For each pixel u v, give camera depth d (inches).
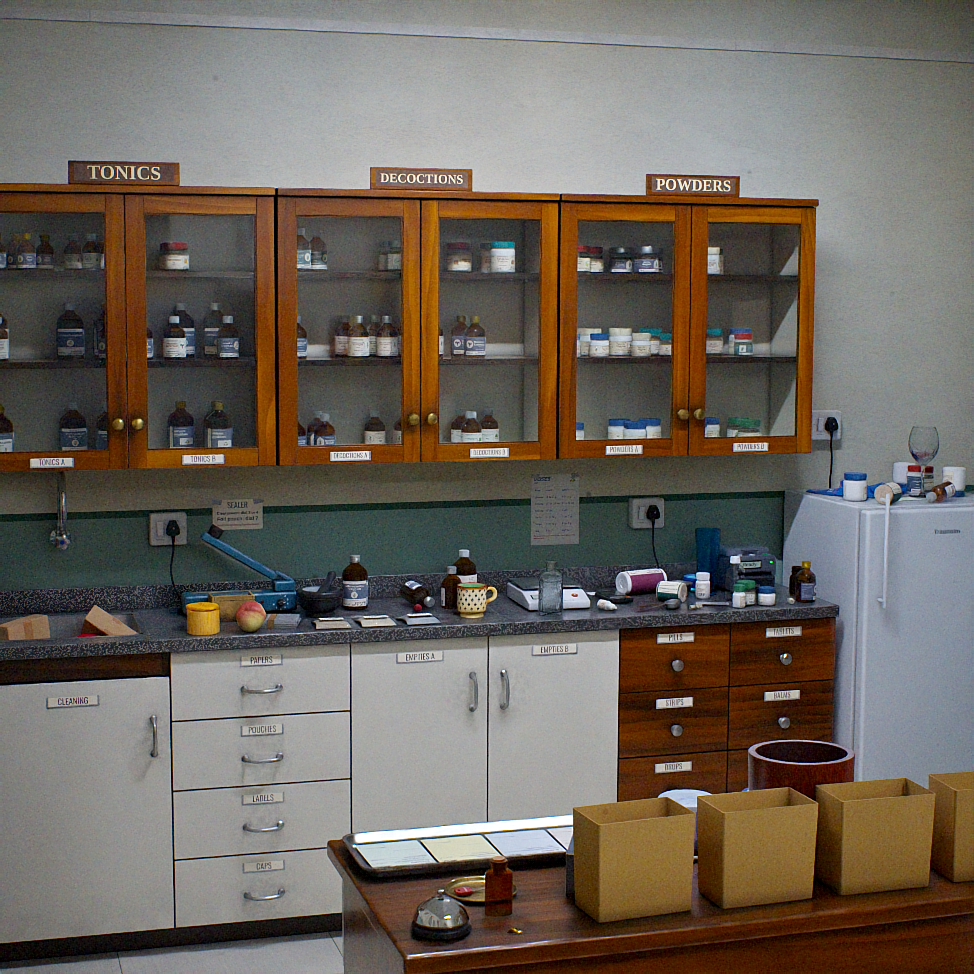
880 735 208.54
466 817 199.44
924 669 209.30
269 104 203.68
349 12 205.17
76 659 186.01
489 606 207.66
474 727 198.58
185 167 201.73
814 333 226.27
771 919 101.80
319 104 205.31
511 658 198.97
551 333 204.18
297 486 209.30
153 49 199.33
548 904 104.00
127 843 188.78
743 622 206.70
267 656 190.98
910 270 229.24
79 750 186.30
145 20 198.25
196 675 189.02
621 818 104.61
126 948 193.13
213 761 190.52
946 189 229.52
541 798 201.78
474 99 210.47
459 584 201.99
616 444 207.88
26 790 185.15
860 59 224.14
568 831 117.51
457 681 197.44
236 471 207.05
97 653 185.00
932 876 109.03
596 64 214.31
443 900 98.95
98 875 188.25
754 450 212.92
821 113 223.38
